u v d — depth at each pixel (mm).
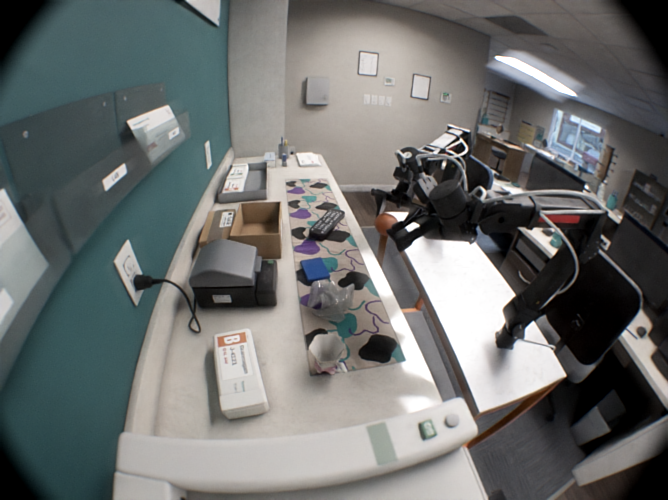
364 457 207
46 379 168
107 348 326
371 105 2862
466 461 227
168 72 547
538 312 524
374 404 478
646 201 2807
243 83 1418
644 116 1891
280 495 200
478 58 2571
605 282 752
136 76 388
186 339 565
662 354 533
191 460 184
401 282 2129
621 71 1181
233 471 185
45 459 117
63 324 227
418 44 2440
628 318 623
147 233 528
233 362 485
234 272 595
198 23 678
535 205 396
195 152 890
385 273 2209
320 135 2992
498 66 4346
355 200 3287
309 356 563
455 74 2707
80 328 265
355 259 846
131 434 189
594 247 385
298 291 721
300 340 596
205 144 1007
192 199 874
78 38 176
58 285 228
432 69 2652
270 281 663
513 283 1605
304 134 2951
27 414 120
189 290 693
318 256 848
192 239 805
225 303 638
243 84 1422
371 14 2170
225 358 490
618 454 533
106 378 302
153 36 402
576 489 671
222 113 1323
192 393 460
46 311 197
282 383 506
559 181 1463
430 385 510
